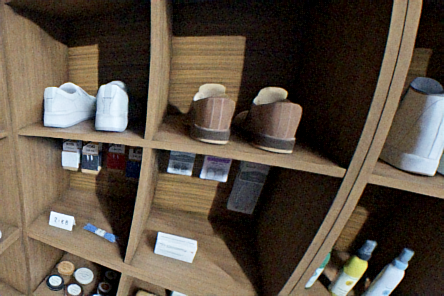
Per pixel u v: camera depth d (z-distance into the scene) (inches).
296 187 13.95
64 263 40.17
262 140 12.09
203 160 24.08
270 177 19.50
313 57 12.12
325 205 9.94
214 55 19.37
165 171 27.66
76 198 35.30
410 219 9.43
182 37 20.66
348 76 8.28
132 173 26.96
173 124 20.34
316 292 13.35
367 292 10.54
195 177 25.38
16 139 25.14
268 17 14.76
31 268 33.74
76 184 37.80
